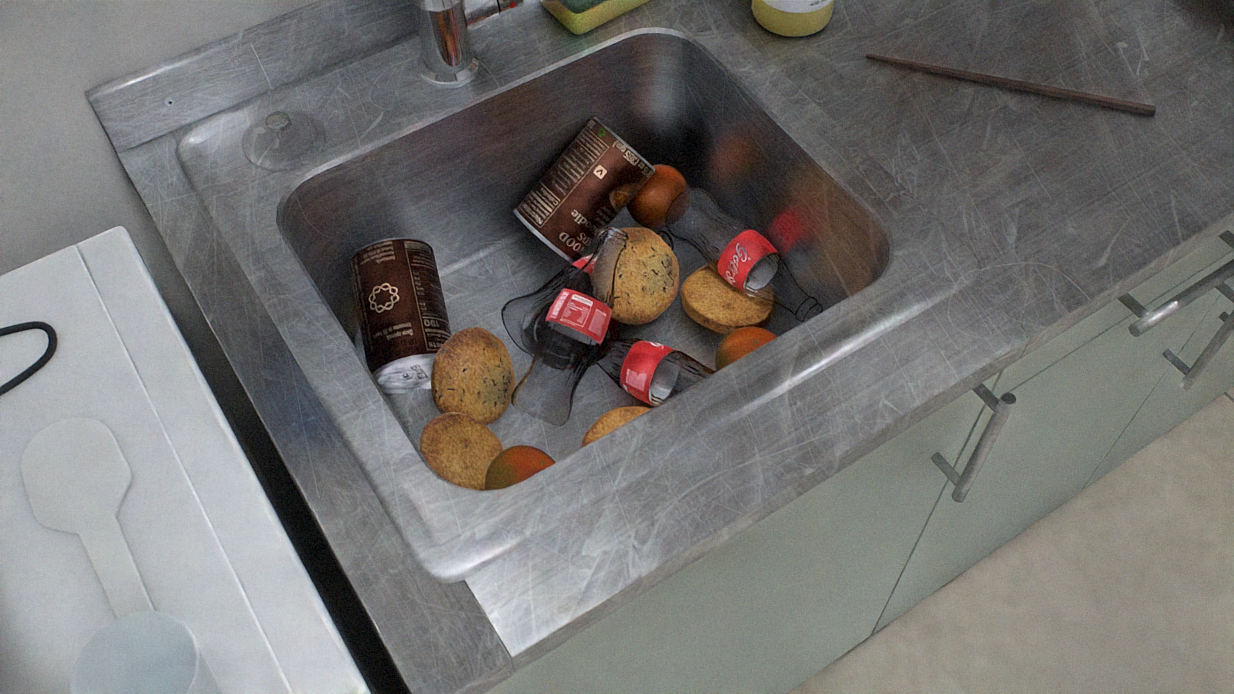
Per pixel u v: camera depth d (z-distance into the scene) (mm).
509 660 682
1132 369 1228
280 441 767
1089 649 1551
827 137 924
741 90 962
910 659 1545
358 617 1584
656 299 1010
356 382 791
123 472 750
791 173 950
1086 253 856
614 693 989
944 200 887
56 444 763
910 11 1016
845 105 948
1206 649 1550
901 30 1002
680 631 968
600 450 759
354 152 919
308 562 1020
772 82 960
